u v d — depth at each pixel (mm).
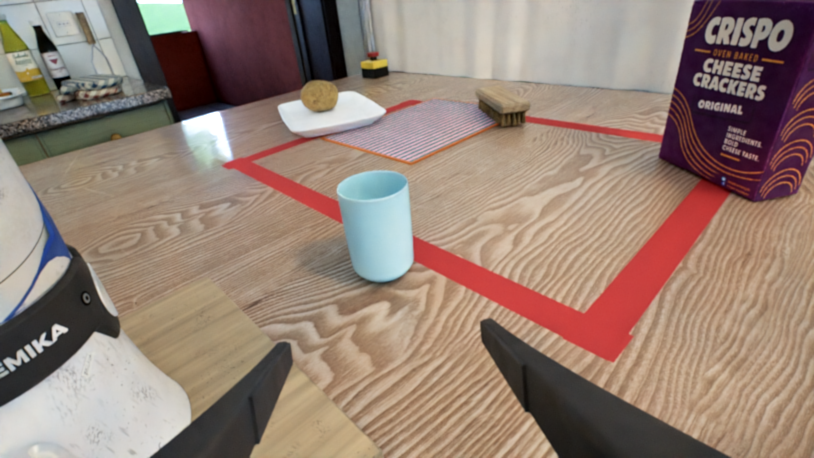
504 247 468
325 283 446
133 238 586
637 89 965
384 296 416
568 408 83
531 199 558
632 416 75
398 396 313
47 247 206
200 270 495
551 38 1051
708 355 314
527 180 610
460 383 317
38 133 1190
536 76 1121
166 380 299
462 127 848
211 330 378
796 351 308
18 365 188
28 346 191
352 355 353
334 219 569
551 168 637
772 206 481
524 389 107
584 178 596
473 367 329
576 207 527
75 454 207
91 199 735
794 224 446
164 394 282
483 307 387
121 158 934
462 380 319
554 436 91
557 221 503
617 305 370
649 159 628
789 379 289
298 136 930
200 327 383
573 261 432
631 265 416
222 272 486
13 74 1528
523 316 371
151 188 749
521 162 670
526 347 117
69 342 210
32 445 193
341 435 274
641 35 912
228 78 5133
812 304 346
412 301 405
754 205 487
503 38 1141
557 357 328
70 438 206
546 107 918
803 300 351
